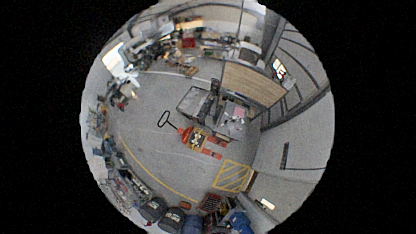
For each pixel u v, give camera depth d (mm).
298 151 623
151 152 2018
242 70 1091
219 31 6206
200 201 1463
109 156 1051
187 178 1783
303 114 705
